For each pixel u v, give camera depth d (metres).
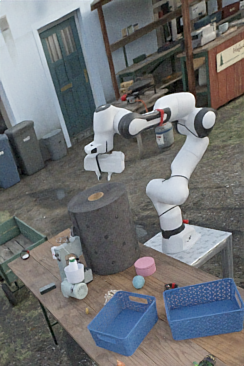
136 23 6.442
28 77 6.424
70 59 6.693
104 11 6.392
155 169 4.686
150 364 1.369
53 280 2.118
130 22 6.641
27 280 2.241
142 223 3.745
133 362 1.409
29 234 3.644
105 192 1.798
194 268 1.694
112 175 5.134
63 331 2.917
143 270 1.773
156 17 6.475
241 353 1.250
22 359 2.854
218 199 3.513
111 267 1.893
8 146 6.359
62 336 2.874
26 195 6.005
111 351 1.500
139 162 5.102
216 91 5.221
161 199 1.755
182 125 1.649
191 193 3.818
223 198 3.491
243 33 4.960
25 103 6.607
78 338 1.643
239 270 2.649
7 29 5.966
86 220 1.746
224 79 5.180
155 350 1.411
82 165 6.037
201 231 1.975
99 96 7.086
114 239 1.789
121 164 1.610
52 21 6.243
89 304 1.804
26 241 3.789
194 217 3.438
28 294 3.570
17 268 2.421
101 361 1.480
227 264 1.958
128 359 1.431
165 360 1.355
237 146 4.238
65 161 6.621
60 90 6.871
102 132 1.538
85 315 1.750
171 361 1.341
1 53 6.095
